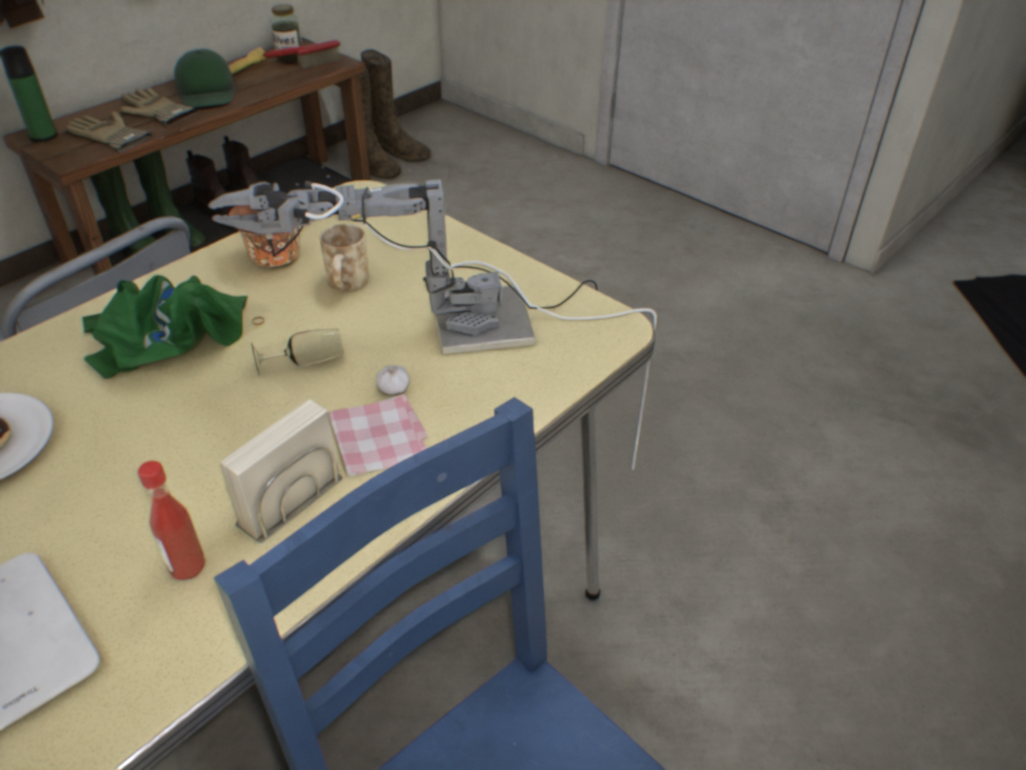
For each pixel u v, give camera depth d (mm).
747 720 1762
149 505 1191
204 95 2807
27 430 1285
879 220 2844
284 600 924
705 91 3049
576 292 1572
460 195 3320
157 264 1719
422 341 1463
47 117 2568
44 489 1211
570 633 1907
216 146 3217
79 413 1325
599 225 3169
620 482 2238
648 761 1235
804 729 1749
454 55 3792
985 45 2738
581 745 1252
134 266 1670
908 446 2346
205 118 2731
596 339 1472
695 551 2077
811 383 2533
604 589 1994
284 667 949
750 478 2253
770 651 1879
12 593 1062
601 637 1901
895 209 2821
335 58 3082
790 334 2704
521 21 3446
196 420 1316
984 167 3503
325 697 1035
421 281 1593
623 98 3301
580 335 1480
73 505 1190
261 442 1104
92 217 2595
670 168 3313
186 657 1020
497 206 3262
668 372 2563
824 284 2907
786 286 2896
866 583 2014
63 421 1311
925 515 2167
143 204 3094
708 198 3263
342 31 3405
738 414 2432
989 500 2206
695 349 2644
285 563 896
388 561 1049
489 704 1297
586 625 1923
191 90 2808
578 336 1477
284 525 1164
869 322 2754
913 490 2229
